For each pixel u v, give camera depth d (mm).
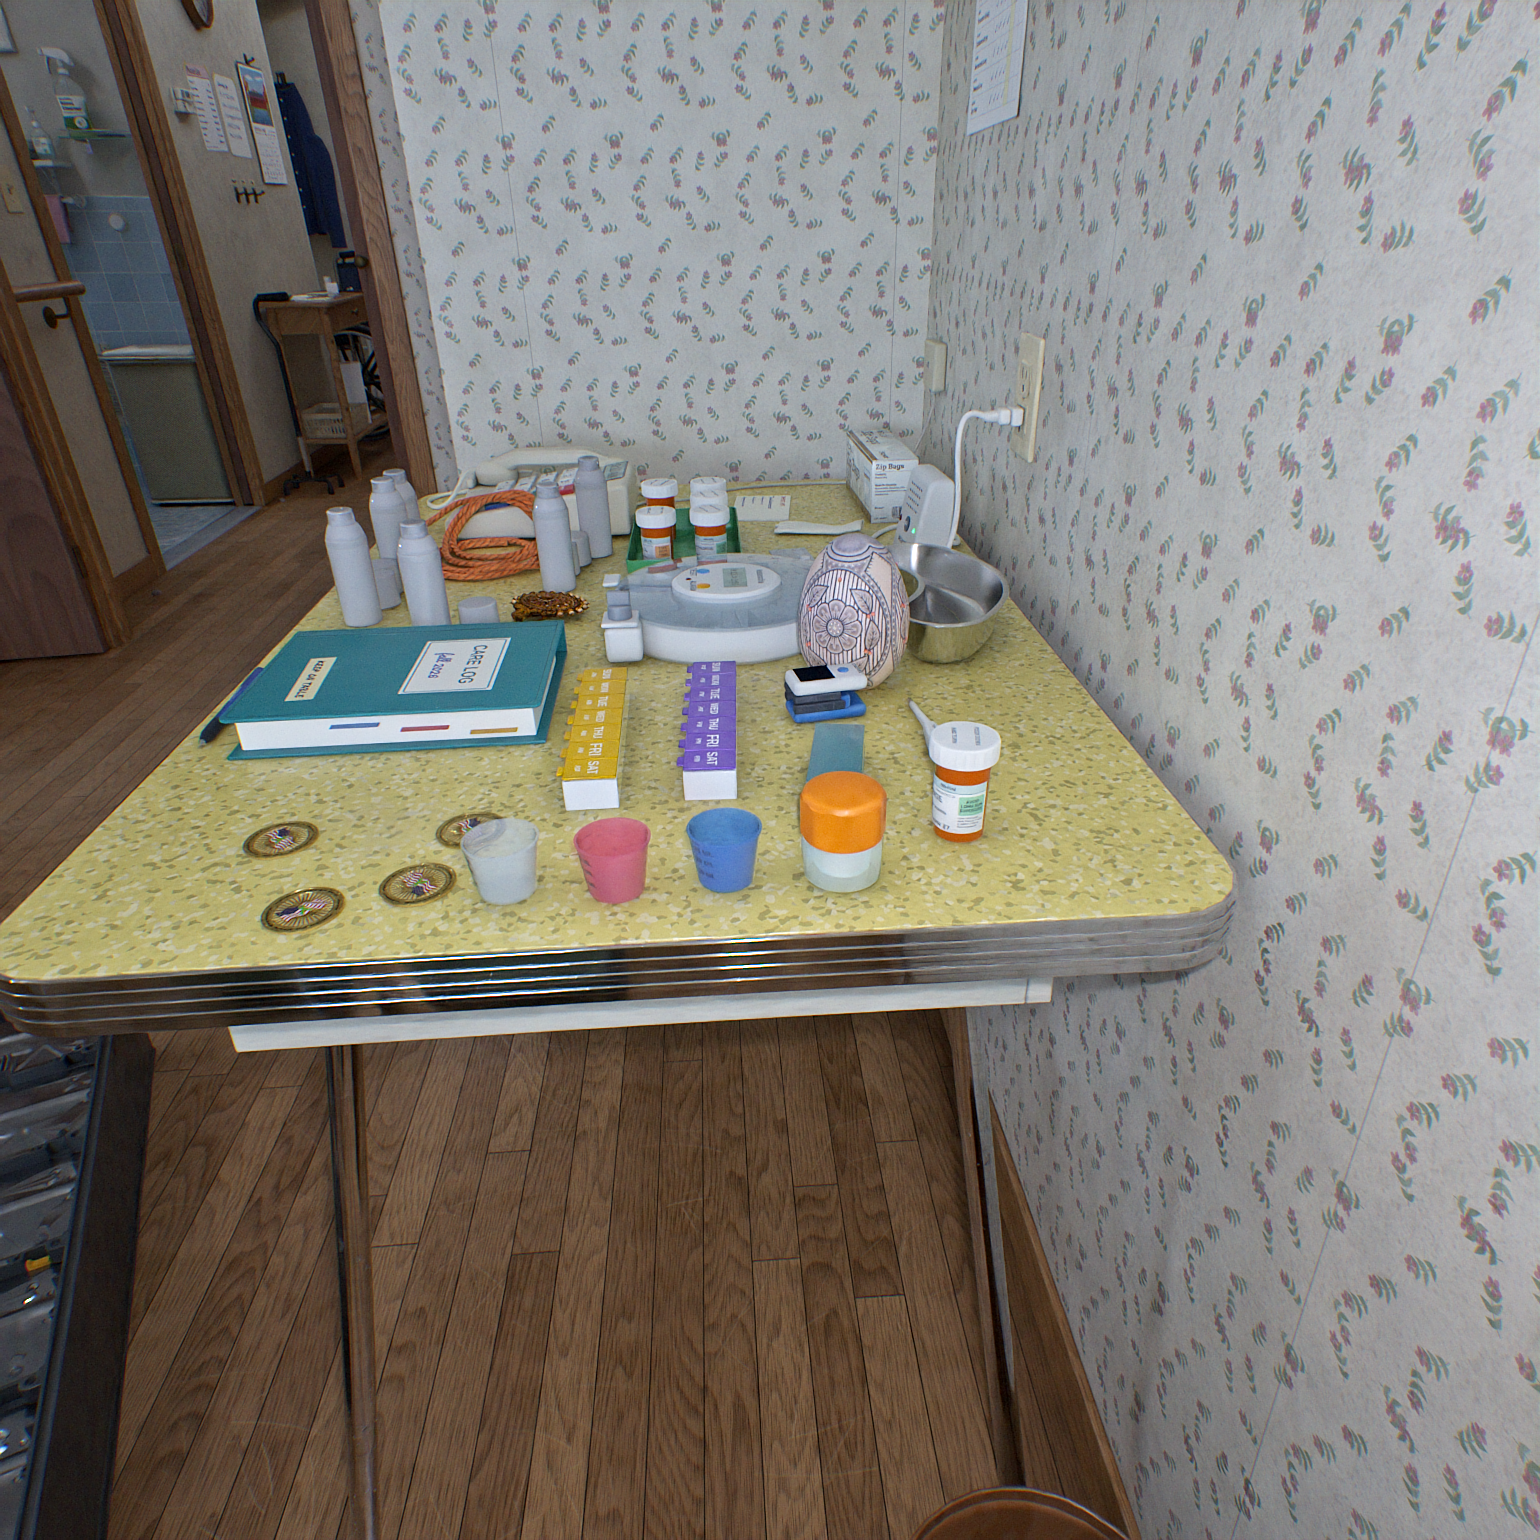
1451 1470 503
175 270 4071
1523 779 431
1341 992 563
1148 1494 884
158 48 3904
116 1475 1048
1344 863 554
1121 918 582
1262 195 608
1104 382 851
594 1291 1199
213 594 3459
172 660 2947
